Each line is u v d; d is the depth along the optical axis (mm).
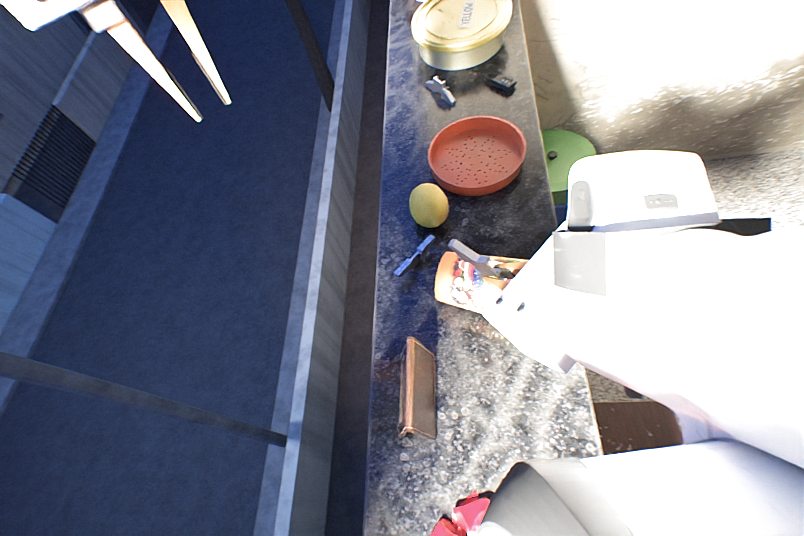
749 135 1469
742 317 146
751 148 1519
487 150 657
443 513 445
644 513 139
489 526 165
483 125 675
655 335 182
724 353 150
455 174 649
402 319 556
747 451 170
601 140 1499
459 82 743
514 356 503
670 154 234
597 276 211
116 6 234
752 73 1271
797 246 148
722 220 237
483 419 478
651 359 188
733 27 1158
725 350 150
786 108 1376
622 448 1196
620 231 202
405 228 623
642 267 197
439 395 500
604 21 1143
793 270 141
